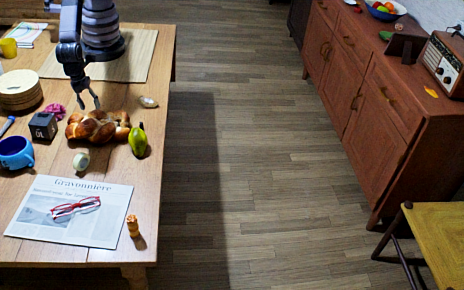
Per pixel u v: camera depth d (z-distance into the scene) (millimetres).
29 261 717
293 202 1888
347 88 2007
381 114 1627
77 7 924
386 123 1579
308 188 1988
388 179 1527
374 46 1697
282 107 2612
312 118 2552
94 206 860
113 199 903
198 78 2763
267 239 1666
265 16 3981
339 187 2024
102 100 1250
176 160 2018
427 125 1322
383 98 1617
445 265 1176
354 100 1838
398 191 1548
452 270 1161
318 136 2392
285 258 1589
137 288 950
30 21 1659
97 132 1046
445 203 1440
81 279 1336
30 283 1274
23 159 910
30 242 755
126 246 801
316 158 2208
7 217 795
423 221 1343
